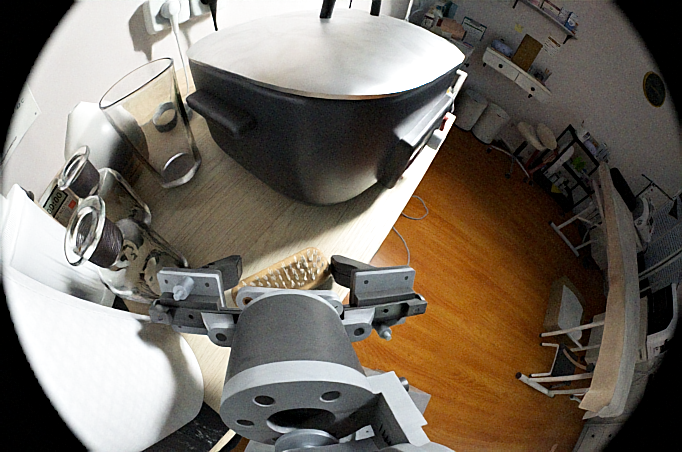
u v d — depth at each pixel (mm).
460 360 906
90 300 106
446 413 749
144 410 52
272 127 134
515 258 1267
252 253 209
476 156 1724
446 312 1033
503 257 1254
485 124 1701
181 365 117
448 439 660
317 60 110
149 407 58
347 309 123
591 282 1290
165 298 94
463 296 1088
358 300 125
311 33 124
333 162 155
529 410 706
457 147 1726
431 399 792
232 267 158
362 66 114
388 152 186
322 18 150
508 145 1894
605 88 686
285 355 56
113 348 59
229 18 285
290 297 90
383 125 141
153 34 179
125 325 87
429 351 923
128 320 96
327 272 192
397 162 203
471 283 1133
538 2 585
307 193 189
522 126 1403
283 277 183
